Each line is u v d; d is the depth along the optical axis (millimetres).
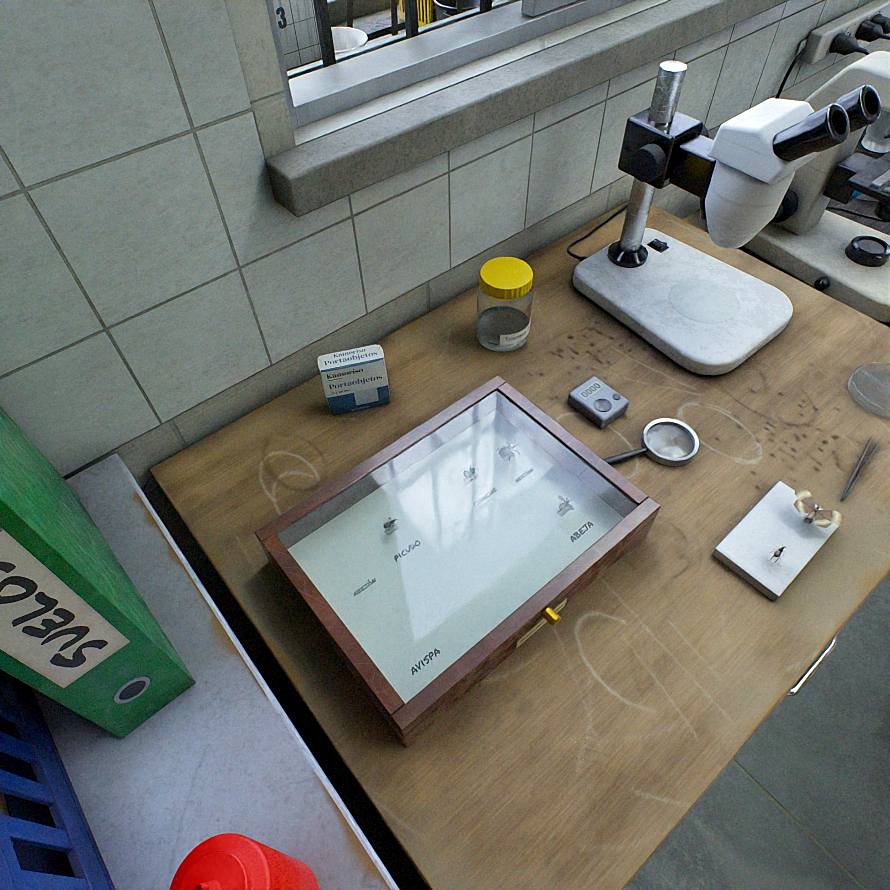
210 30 531
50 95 487
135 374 686
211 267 667
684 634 634
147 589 621
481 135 743
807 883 1198
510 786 553
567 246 1035
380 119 683
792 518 697
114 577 526
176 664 525
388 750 573
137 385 696
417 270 878
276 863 368
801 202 1088
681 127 782
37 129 495
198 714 547
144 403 716
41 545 360
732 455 769
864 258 1062
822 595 656
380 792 552
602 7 854
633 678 608
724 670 611
